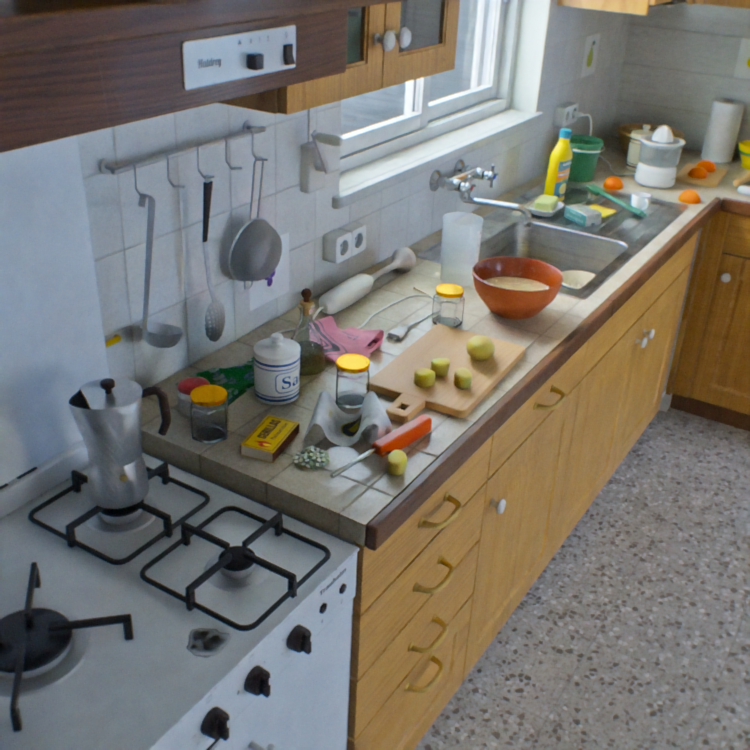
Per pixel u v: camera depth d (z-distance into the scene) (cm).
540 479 231.4
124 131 158.4
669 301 304.8
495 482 200.1
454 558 191.2
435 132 276.4
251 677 128.8
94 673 123.0
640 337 282.6
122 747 112.9
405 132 262.5
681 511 307.4
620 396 284.3
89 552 143.0
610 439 291.7
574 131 351.9
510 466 206.2
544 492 238.4
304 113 201.2
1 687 119.8
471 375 184.0
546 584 272.0
